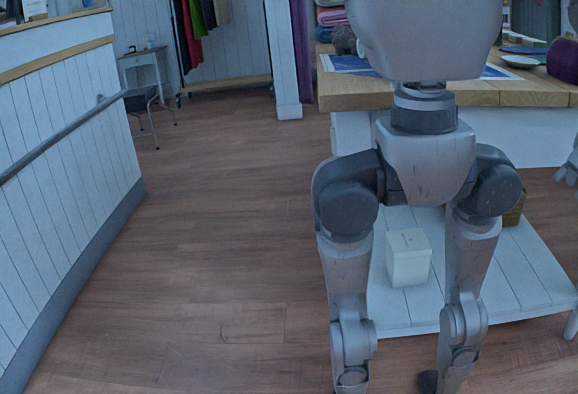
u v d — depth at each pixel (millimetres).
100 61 1723
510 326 1125
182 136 3082
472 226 631
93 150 1680
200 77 4284
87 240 1591
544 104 642
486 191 556
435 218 1379
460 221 644
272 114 3322
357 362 705
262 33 4036
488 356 1042
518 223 1273
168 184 2314
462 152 507
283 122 3099
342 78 766
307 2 3859
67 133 1337
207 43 4097
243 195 2093
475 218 641
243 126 3117
